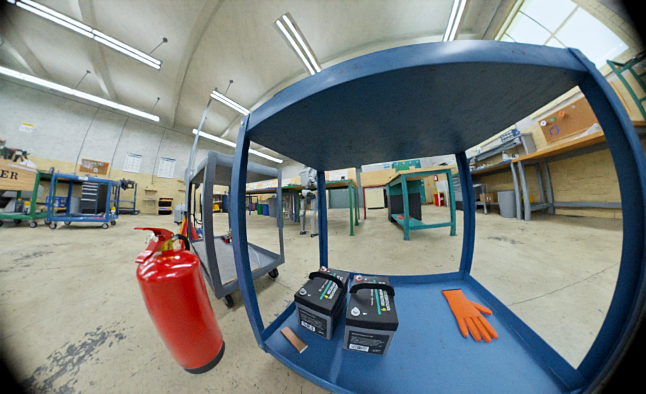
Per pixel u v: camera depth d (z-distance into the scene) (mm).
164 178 2438
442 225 878
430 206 2955
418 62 76
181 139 2975
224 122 3570
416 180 1838
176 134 2773
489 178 1032
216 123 3504
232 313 310
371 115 193
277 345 157
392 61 93
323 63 1830
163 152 2389
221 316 273
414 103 140
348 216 3324
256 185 3830
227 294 337
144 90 1029
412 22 679
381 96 143
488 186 1064
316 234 1703
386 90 129
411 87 112
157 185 2202
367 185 2743
